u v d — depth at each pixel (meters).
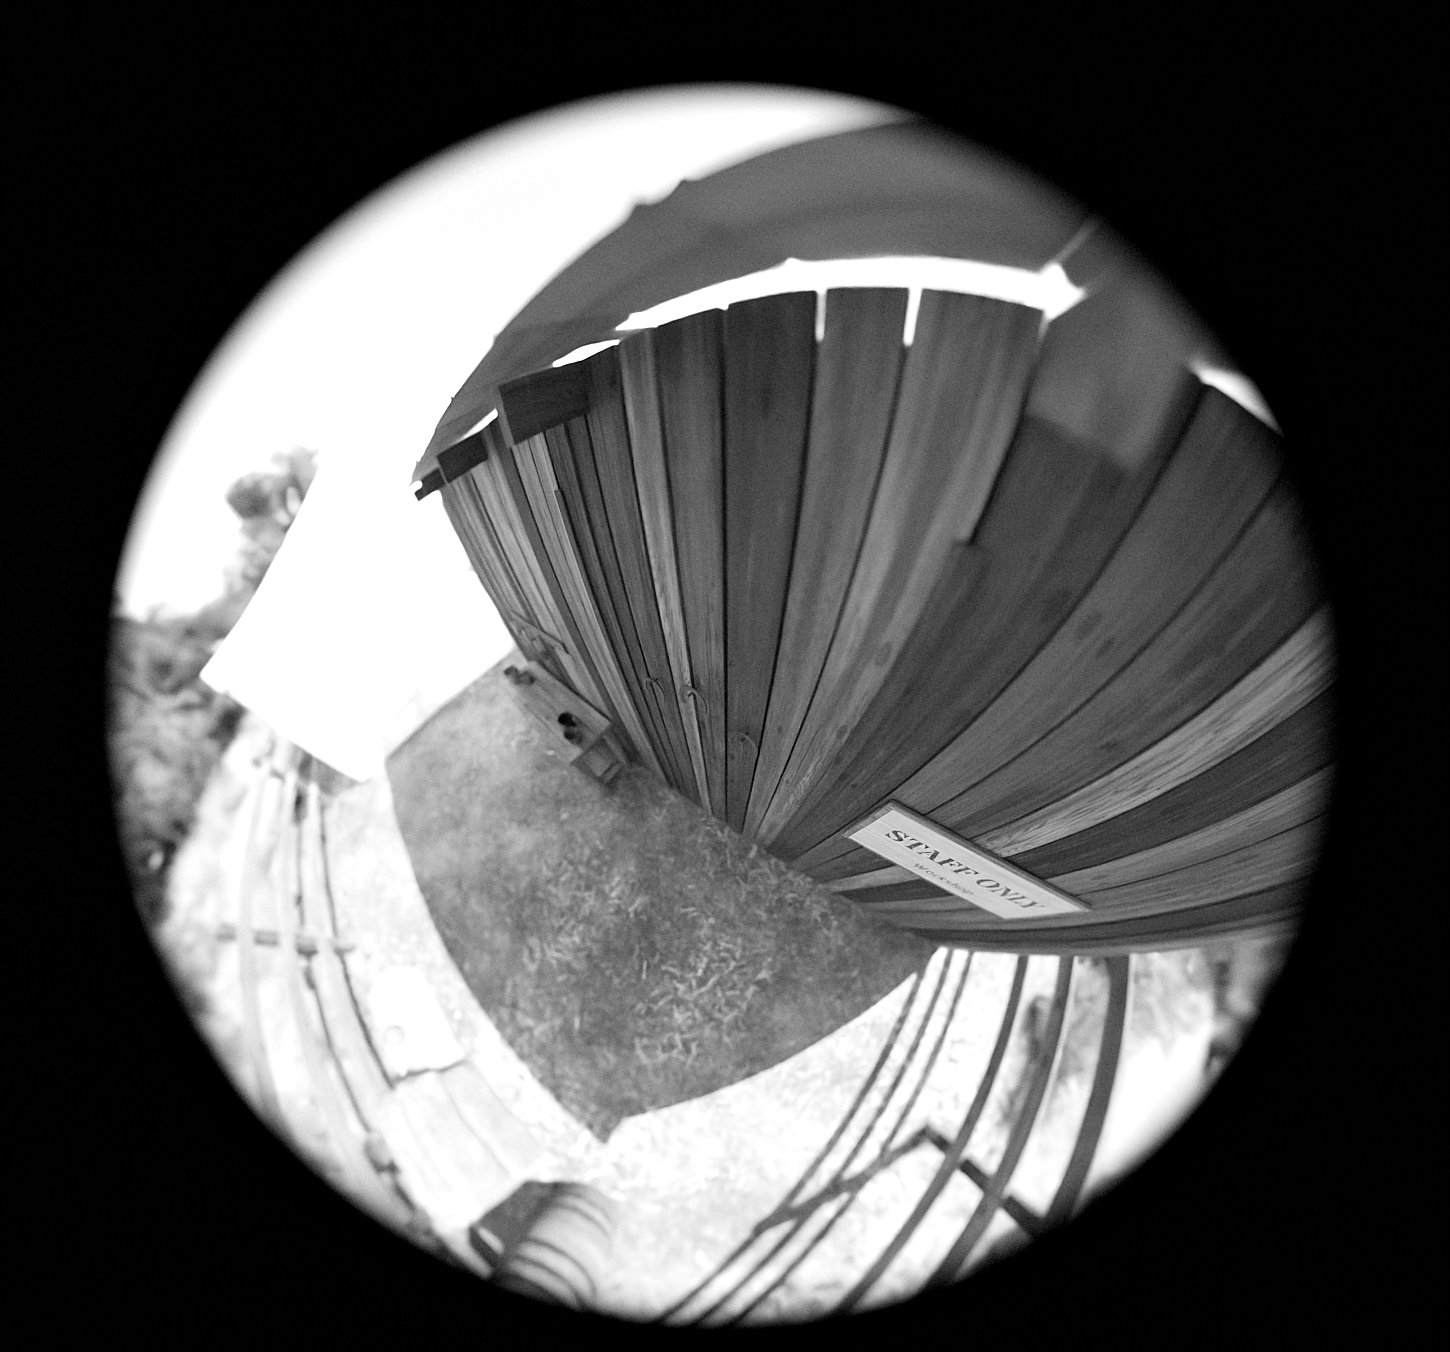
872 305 0.134
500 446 0.634
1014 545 0.231
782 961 1.572
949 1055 0.921
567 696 2.201
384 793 2.232
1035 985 1.049
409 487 1.126
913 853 0.808
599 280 0.115
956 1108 0.629
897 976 1.398
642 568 0.705
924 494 0.267
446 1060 0.719
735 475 0.397
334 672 1.688
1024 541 0.220
